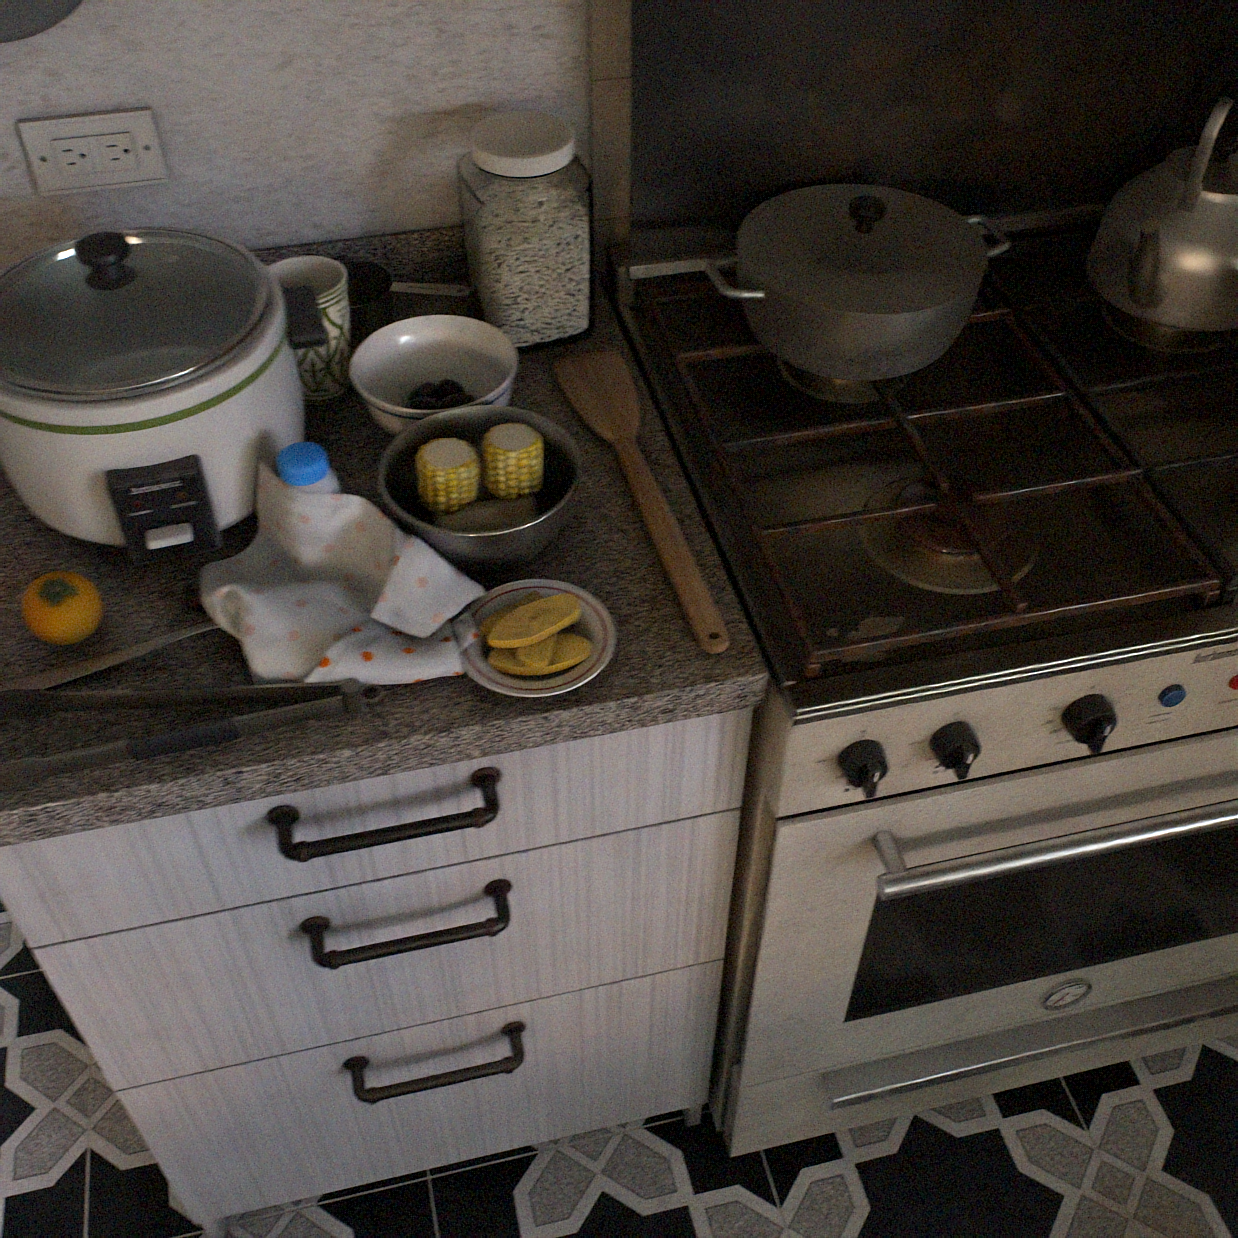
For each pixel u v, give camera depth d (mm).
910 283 1195
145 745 961
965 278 1210
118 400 998
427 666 1008
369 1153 1500
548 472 1156
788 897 1214
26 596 1027
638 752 1101
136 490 1028
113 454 1022
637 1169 1668
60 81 1201
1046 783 1182
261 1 1194
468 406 1149
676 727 1090
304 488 1051
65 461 1029
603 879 1222
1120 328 1391
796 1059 1463
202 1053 1268
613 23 1275
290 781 992
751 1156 1680
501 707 1013
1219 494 1211
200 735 971
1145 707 1145
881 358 1215
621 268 1382
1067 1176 1664
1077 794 1208
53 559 1124
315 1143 1452
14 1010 1815
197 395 1016
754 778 1176
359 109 1282
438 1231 1616
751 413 1292
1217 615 1093
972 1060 1516
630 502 1178
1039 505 1200
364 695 1021
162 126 1250
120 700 995
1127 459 1215
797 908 1232
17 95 1200
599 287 1419
